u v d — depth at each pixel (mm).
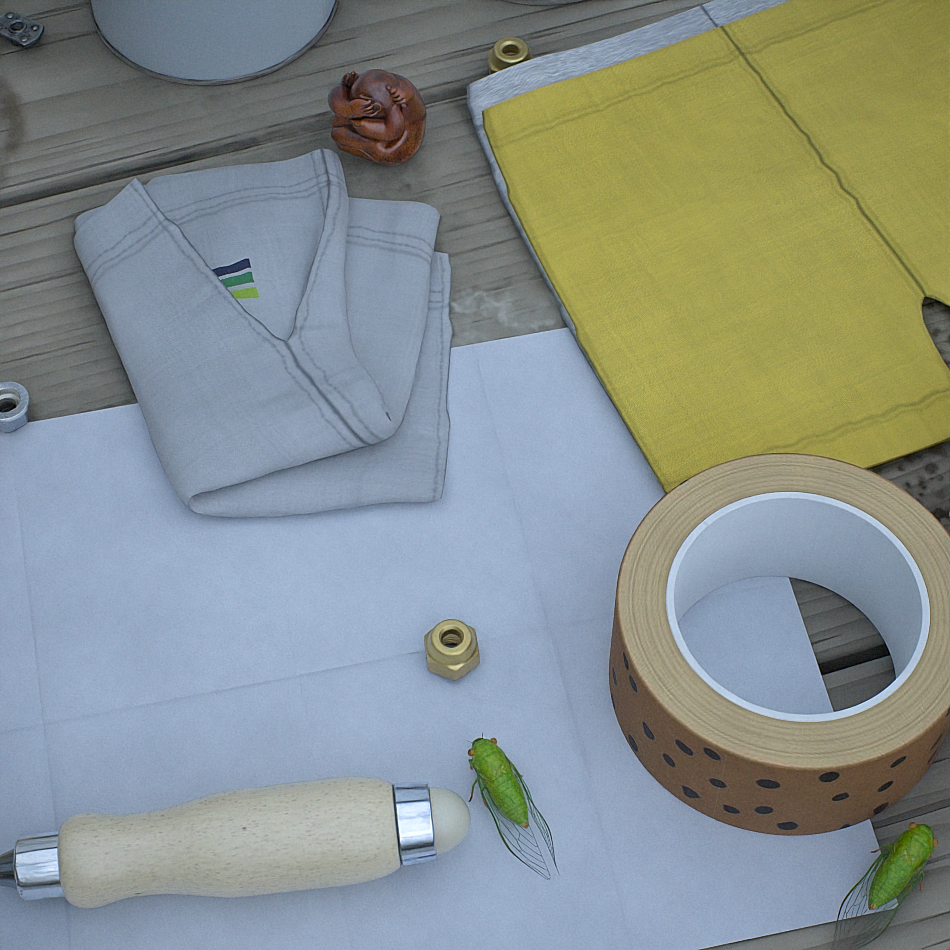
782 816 665
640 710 666
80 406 768
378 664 711
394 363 762
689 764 660
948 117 830
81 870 644
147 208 794
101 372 776
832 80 841
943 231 800
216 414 739
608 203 808
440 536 737
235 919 664
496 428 761
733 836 678
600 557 733
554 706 703
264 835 644
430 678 708
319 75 853
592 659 712
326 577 729
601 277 789
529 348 780
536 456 755
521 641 715
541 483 749
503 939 660
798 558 717
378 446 751
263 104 845
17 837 656
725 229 801
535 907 666
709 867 672
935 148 822
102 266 786
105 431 761
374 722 700
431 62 857
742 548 709
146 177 825
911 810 684
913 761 658
